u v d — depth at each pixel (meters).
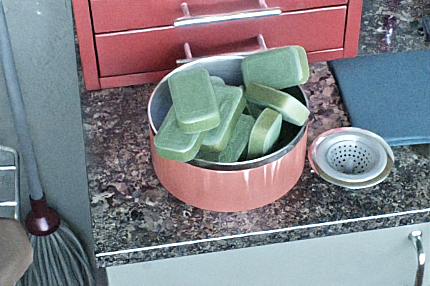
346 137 1.280
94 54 1.358
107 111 1.371
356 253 1.320
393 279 1.380
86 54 1.355
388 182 1.264
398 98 1.372
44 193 1.909
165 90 1.289
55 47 1.657
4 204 1.477
